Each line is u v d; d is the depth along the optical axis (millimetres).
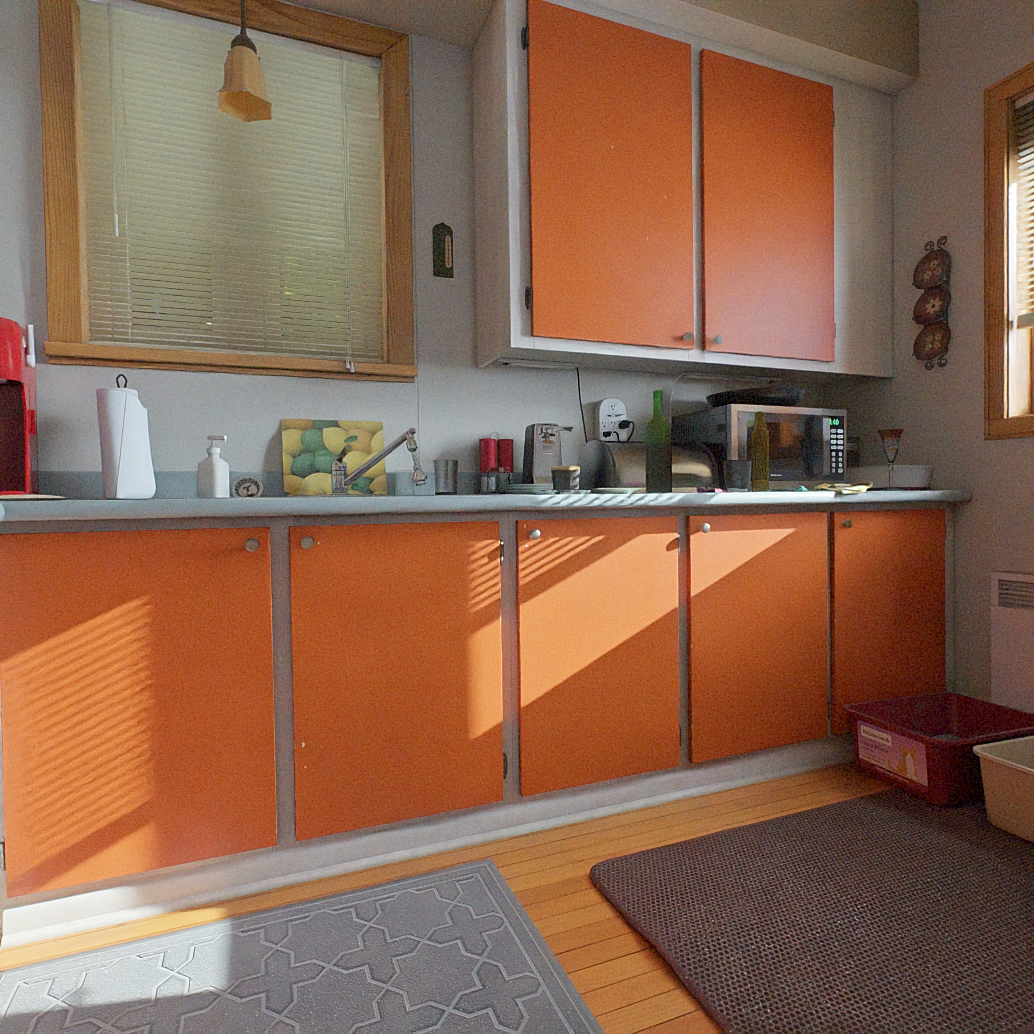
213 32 1851
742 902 1306
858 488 1952
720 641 1830
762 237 2151
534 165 1846
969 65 2136
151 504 1269
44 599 1239
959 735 2071
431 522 1519
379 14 1962
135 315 1801
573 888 1381
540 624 1623
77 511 1222
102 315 1840
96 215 1753
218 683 1353
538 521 1618
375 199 2030
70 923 1265
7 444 1565
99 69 1756
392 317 2014
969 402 2159
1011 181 2035
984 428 2097
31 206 1684
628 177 1960
